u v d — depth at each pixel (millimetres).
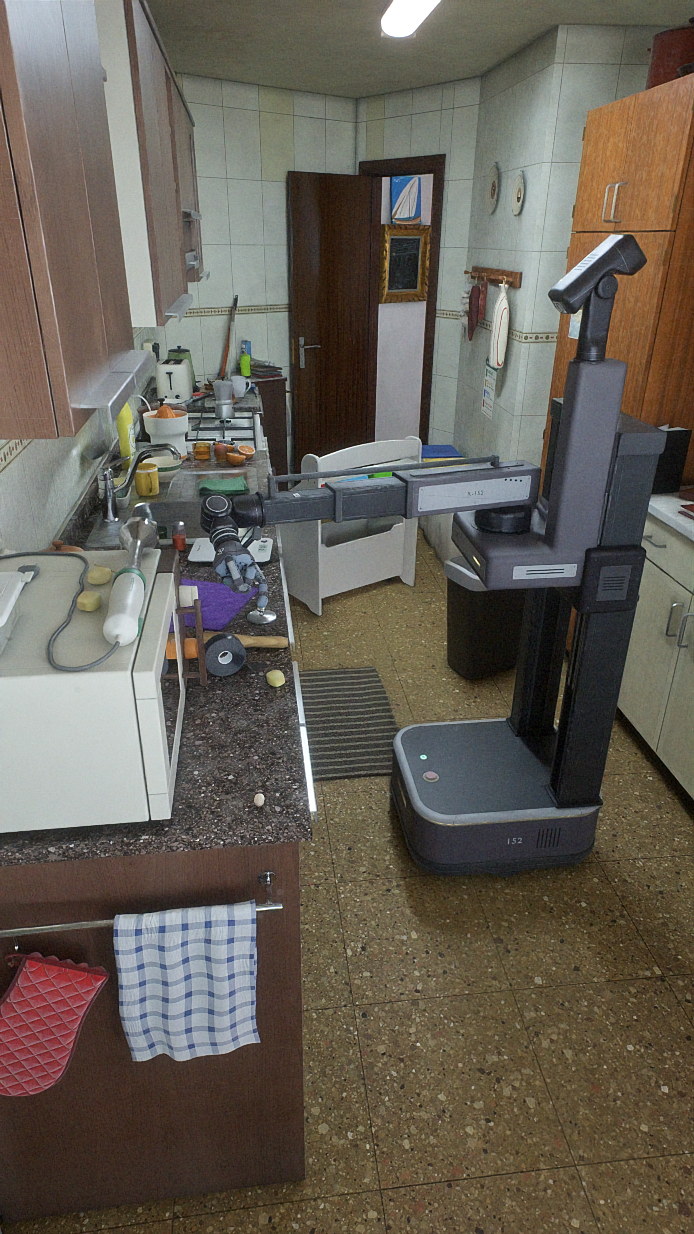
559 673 2417
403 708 3097
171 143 2676
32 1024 1154
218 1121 1450
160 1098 1401
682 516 2471
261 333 5184
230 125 4586
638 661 2756
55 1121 1391
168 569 1352
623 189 2696
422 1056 1792
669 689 2561
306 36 3476
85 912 1187
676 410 2675
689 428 2710
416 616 3853
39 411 872
